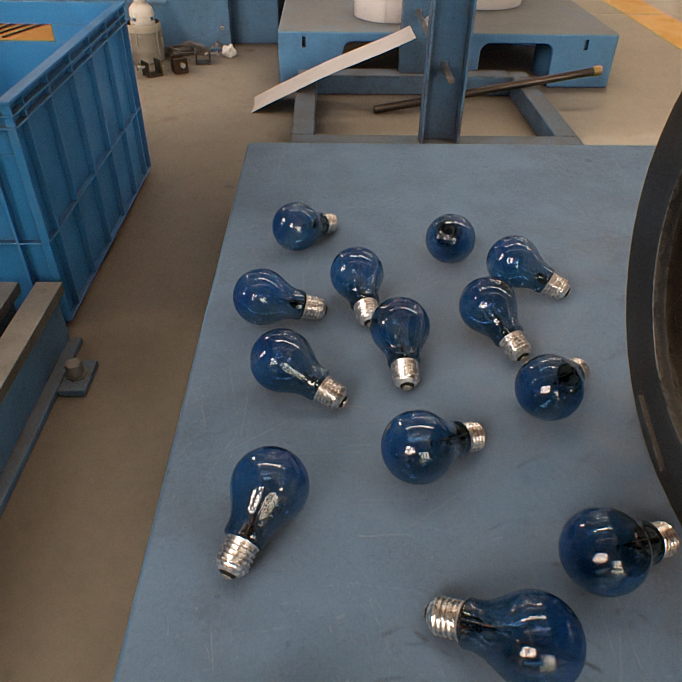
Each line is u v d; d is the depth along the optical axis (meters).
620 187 1.001
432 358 0.672
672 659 0.431
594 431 0.594
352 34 1.740
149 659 0.426
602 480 0.549
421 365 0.663
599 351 0.685
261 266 0.807
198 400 0.618
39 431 0.768
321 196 0.962
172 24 2.067
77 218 0.965
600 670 0.425
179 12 2.046
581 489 0.541
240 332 0.702
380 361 0.667
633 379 0.593
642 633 0.445
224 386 0.634
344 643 0.436
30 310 0.796
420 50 1.716
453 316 0.730
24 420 0.764
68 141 0.934
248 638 0.438
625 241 0.870
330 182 1.000
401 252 0.839
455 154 1.093
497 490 0.539
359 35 1.742
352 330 0.707
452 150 1.107
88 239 0.989
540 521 0.516
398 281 0.785
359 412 0.609
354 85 1.749
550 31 1.771
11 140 0.766
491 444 0.579
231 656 0.428
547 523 0.514
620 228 0.898
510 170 1.045
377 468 0.556
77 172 0.968
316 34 1.739
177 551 0.490
